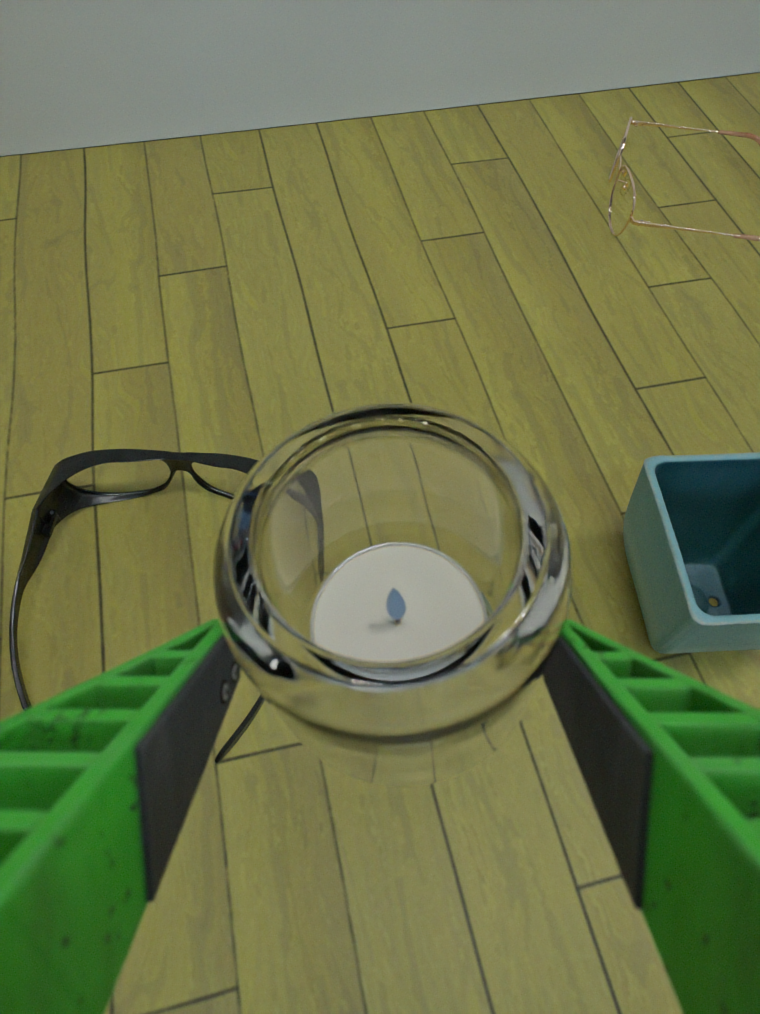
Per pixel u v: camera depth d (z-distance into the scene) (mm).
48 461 439
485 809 338
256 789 340
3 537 410
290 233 559
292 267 538
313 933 310
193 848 326
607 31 634
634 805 85
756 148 636
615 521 425
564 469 444
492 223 572
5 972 55
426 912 315
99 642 377
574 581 403
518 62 638
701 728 87
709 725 87
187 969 302
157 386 473
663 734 83
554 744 355
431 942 309
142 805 85
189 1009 295
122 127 606
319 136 631
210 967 302
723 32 660
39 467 436
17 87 562
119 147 615
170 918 311
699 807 69
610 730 94
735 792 75
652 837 82
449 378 482
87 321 503
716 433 462
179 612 387
